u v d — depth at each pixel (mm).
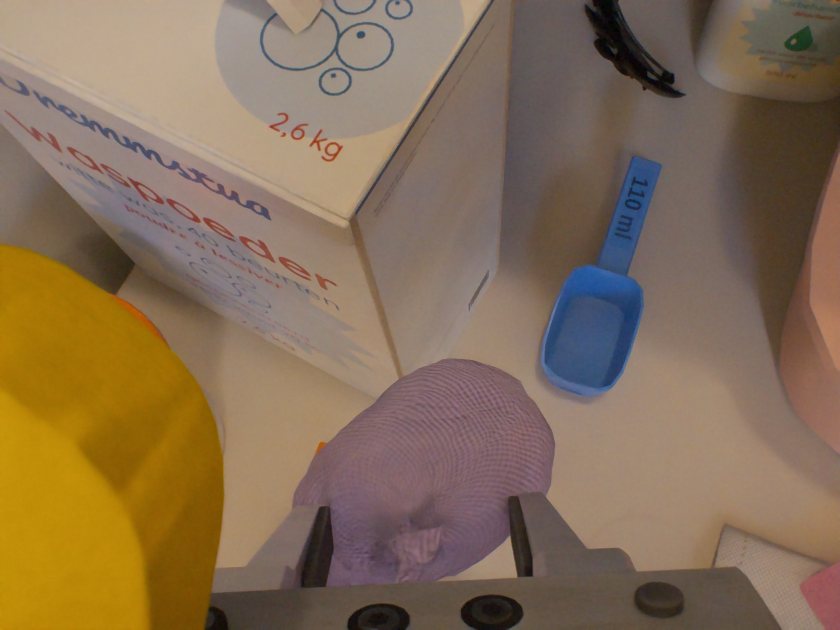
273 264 344
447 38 263
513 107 564
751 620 110
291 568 143
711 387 493
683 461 480
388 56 262
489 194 405
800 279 482
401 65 261
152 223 396
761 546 457
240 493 491
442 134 294
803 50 501
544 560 139
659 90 549
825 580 443
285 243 308
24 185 455
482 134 342
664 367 499
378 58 262
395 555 152
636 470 480
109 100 264
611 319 510
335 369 485
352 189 248
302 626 115
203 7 273
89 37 272
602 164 546
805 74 520
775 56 511
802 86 532
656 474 479
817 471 474
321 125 256
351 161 251
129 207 391
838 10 467
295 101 259
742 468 477
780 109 551
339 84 260
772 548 457
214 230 346
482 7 267
